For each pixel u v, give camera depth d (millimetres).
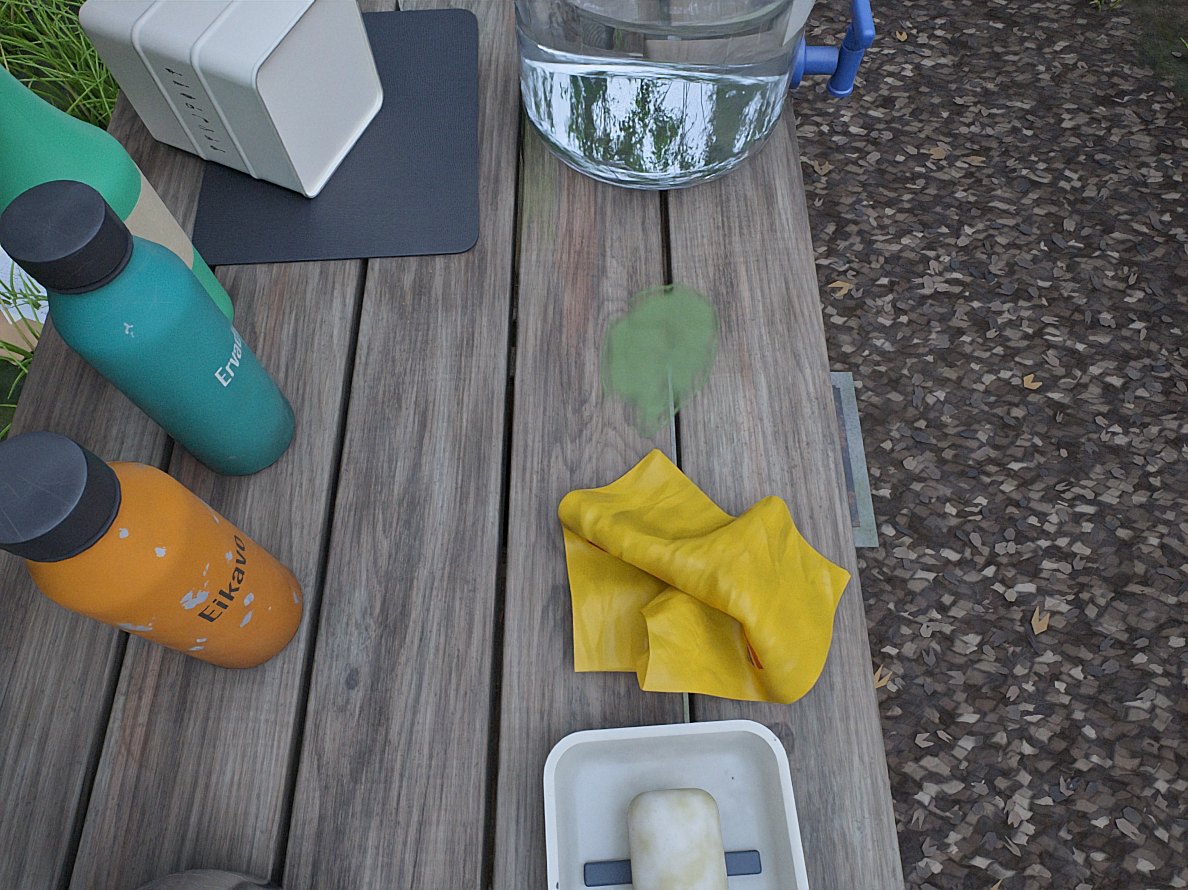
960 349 1521
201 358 444
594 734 460
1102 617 1312
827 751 484
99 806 474
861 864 459
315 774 480
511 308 635
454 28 739
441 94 705
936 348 1522
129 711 496
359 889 455
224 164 659
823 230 1637
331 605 522
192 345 433
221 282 627
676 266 631
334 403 583
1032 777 1213
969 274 1591
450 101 701
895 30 1874
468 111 696
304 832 467
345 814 471
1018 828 1185
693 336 602
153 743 488
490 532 541
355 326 623
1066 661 1283
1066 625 1307
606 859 458
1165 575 1339
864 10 636
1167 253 1608
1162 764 1221
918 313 1554
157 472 375
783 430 572
